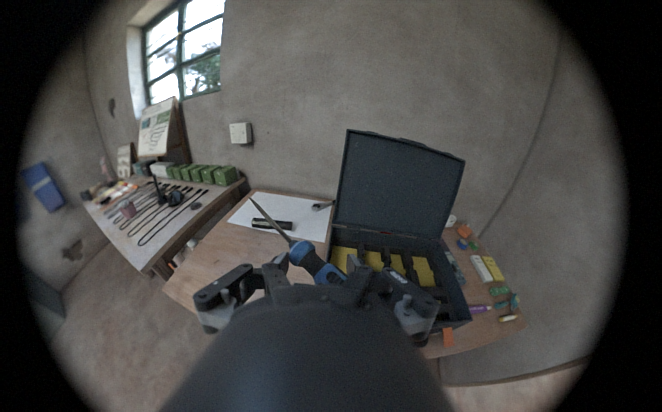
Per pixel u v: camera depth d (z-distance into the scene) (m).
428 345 0.219
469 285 0.337
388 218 0.415
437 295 0.291
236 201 0.713
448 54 0.265
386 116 0.460
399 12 0.220
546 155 0.234
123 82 0.347
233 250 0.404
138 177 0.647
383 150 0.353
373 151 0.358
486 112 0.333
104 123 0.529
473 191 0.535
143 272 0.226
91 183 0.624
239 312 0.056
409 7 0.198
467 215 0.613
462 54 0.245
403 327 0.056
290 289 0.069
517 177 0.414
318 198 0.690
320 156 0.597
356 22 0.275
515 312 0.214
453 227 0.597
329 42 0.335
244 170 0.683
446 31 0.214
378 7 0.224
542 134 0.234
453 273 0.299
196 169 0.578
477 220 0.615
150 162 0.628
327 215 0.590
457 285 0.272
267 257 0.403
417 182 0.367
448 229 0.581
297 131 0.547
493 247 0.541
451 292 0.284
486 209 0.565
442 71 0.311
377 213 0.414
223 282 0.078
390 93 0.410
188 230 0.437
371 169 0.375
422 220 0.402
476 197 0.546
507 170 0.421
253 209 0.577
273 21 0.289
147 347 0.419
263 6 0.245
